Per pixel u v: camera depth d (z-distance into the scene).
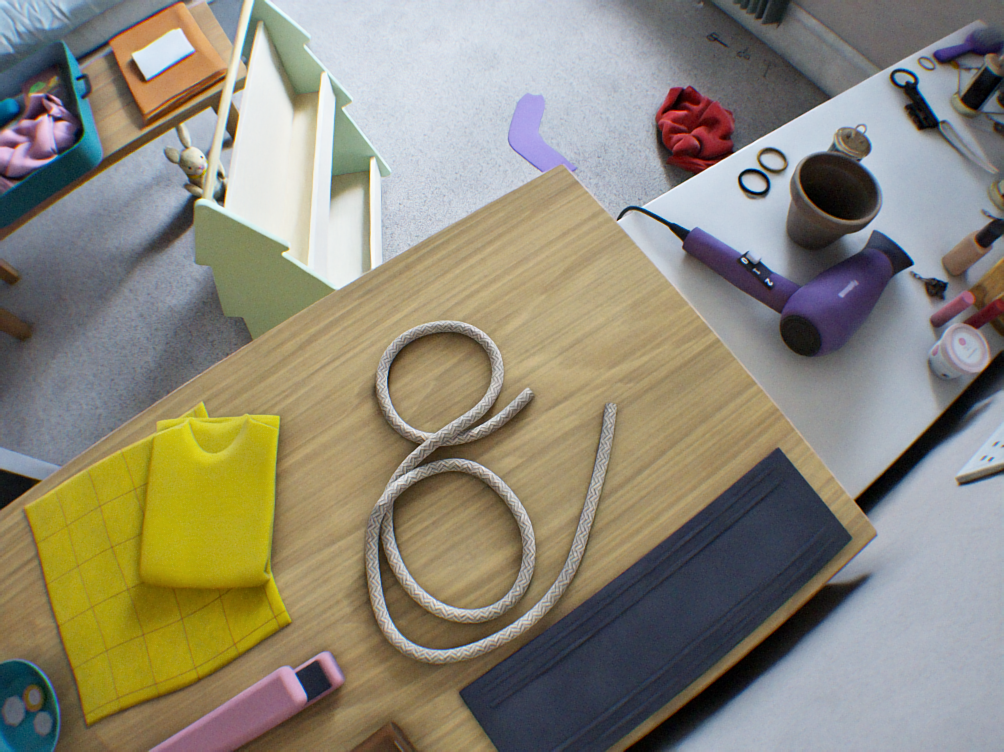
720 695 0.432
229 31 1.716
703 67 1.868
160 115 1.244
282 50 1.195
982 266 0.705
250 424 0.475
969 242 0.650
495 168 1.704
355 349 0.508
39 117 1.170
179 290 1.571
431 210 1.650
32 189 1.105
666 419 0.480
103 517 0.451
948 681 0.237
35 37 1.275
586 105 1.798
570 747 0.384
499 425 0.472
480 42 1.925
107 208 1.699
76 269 1.613
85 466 0.469
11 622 0.414
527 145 1.730
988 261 0.708
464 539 0.446
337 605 0.427
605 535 0.445
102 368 1.483
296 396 0.492
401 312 0.521
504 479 0.463
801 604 0.422
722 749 0.342
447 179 1.692
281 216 1.169
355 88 1.853
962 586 0.308
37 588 0.427
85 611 0.420
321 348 0.509
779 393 0.643
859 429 0.624
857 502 0.677
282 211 1.177
